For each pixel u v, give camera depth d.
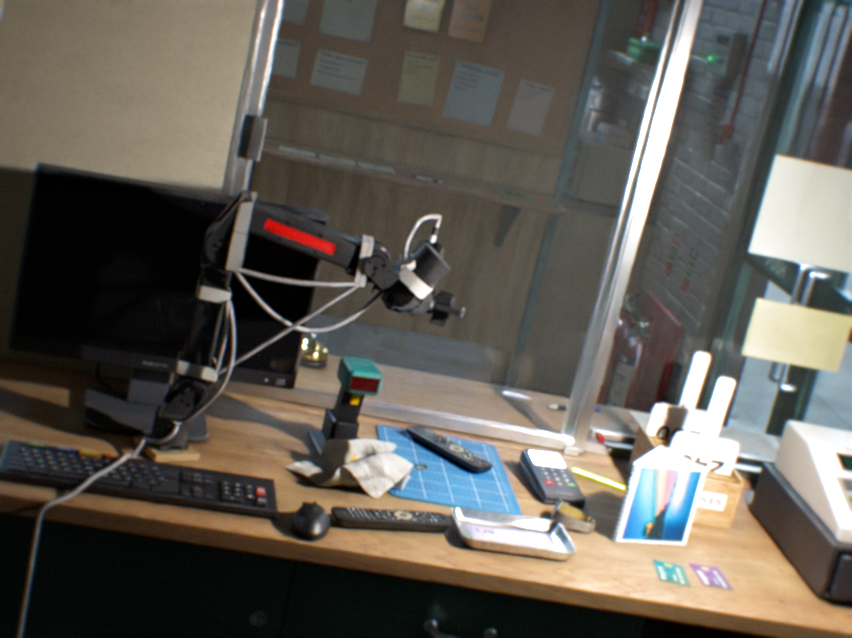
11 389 2.641
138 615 2.320
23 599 2.248
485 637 2.383
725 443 2.757
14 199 2.716
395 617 2.362
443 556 2.351
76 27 2.642
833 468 2.647
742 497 2.955
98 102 2.682
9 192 2.712
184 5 2.648
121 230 2.517
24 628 2.308
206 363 2.456
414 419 2.936
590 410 2.965
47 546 2.274
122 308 2.560
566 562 2.437
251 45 2.691
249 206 2.372
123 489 2.290
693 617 2.383
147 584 2.307
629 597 2.363
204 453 2.549
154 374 2.659
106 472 2.313
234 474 2.443
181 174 2.732
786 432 2.804
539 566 2.396
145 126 2.701
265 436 2.695
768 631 2.403
